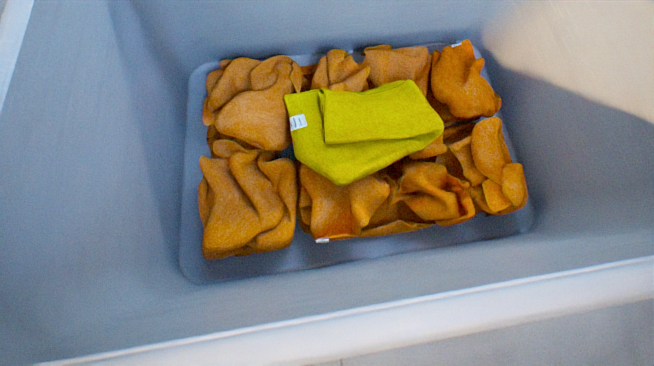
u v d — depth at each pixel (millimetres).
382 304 318
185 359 289
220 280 790
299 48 1036
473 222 881
